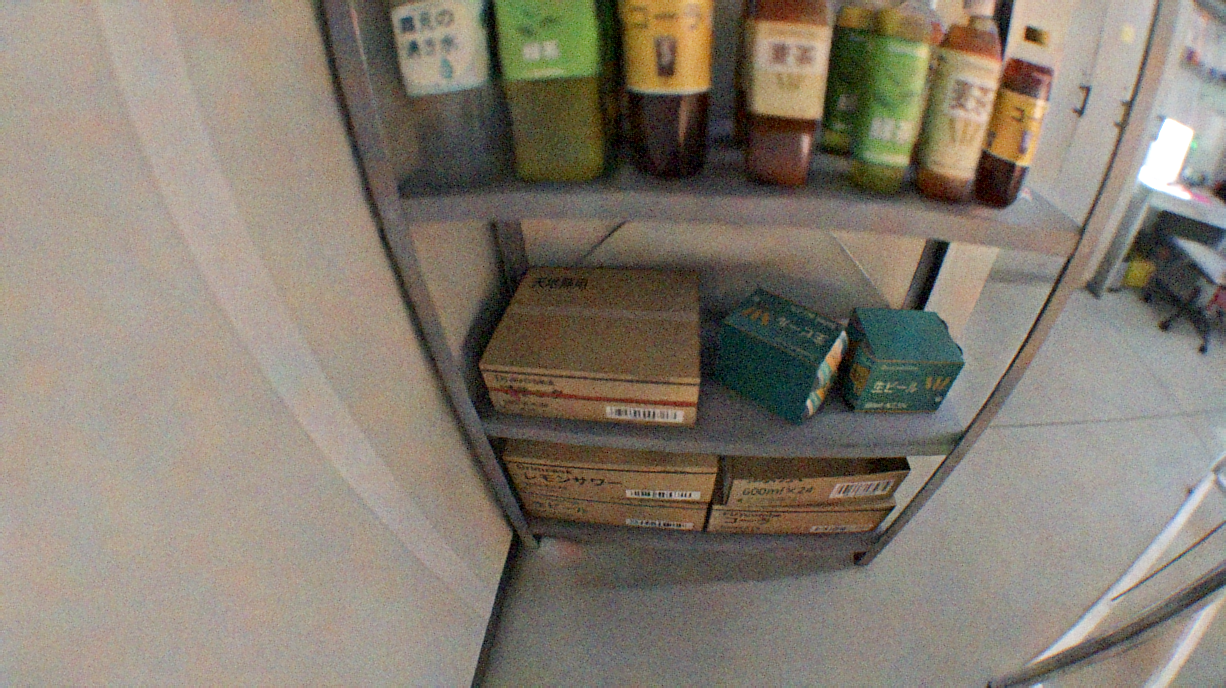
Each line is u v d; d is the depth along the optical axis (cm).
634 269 85.2
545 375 66.0
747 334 66.6
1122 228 153.1
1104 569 75.7
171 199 22.7
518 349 68.6
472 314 78.7
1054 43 47.9
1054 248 38.8
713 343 84.9
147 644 17.2
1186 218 155.4
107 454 17.8
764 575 95.5
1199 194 129.0
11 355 11.4
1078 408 121.5
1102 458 103.2
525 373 66.3
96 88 14.9
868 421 67.9
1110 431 110.7
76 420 15.7
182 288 24.6
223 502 27.7
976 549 91.4
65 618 11.7
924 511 103.0
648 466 79.8
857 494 81.6
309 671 33.5
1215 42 102.3
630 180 45.9
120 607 16.1
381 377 52.4
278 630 30.9
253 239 31.5
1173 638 52.3
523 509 100.3
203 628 22.7
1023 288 183.2
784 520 87.5
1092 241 36.6
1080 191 148.9
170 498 22.5
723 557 100.2
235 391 30.1
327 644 37.3
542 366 65.5
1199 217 126.6
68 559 13.3
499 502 92.8
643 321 72.9
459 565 72.3
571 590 95.1
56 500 13.4
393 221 47.7
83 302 16.5
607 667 80.6
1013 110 34.9
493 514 89.2
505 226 85.8
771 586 93.2
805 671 76.4
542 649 83.8
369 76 43.9
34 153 11.7
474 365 80.3
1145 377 127.1
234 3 23.9
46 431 13.5
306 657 33.7
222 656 23.7
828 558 97.0
